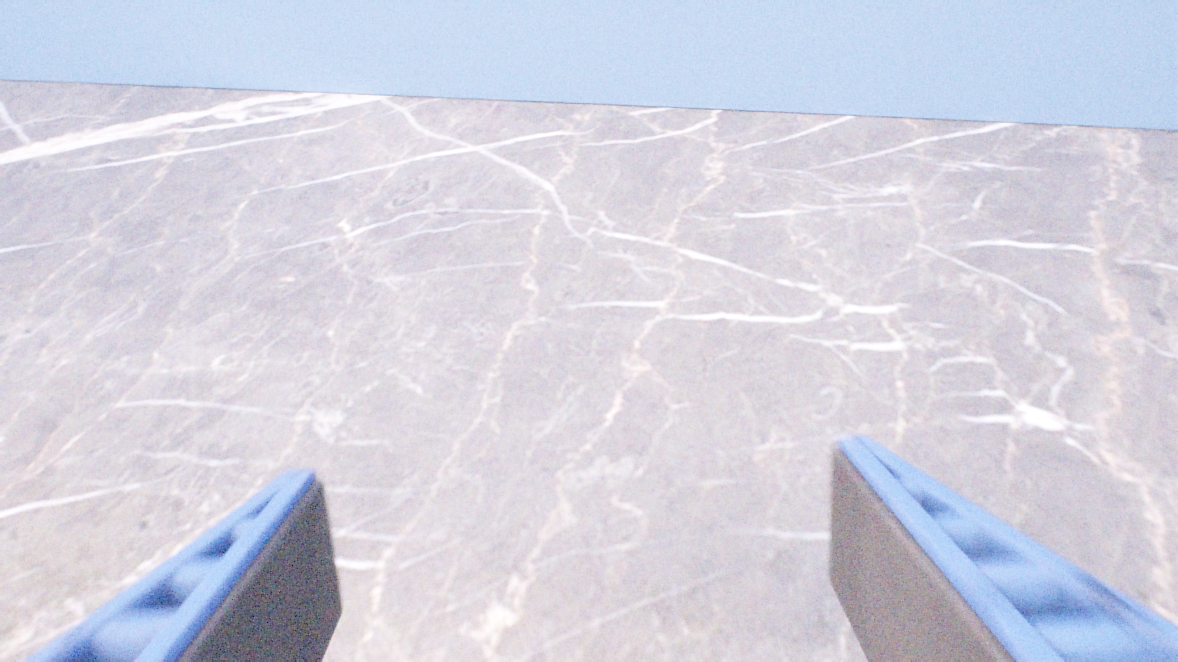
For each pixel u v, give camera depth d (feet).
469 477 1.103
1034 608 0.242
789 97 1.575
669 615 0.950
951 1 1.380
